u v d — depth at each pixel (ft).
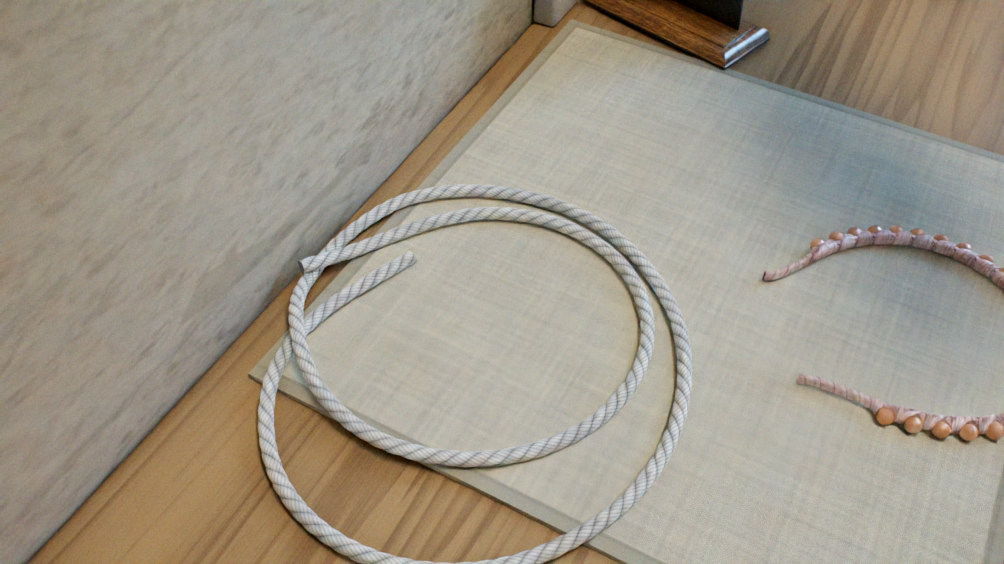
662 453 1.300
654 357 1.442
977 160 1.780
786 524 1.258
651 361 1.437
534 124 1.816
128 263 1.174
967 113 1.895
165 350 1.312
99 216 1.097
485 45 1.904
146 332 1.258
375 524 1.253
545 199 1.642
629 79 1.923
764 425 1.364
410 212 1.642
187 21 1.108
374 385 1.392
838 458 1.330
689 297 1.527
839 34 2.075
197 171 1.228
